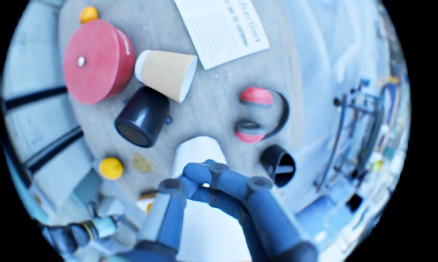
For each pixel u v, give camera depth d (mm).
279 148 356
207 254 74
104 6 212
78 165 796
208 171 85
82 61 165
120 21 238
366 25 938
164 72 207
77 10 188
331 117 1362
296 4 876
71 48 162
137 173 367
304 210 2207
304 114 1254
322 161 1649
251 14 263
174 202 59
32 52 317
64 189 501
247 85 324
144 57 214
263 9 267
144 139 238
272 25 282
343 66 1151
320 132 1397
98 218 164
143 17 246
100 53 182
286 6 885
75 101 275
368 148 1008
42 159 250
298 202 2015
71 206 665
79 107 282
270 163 331
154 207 52
